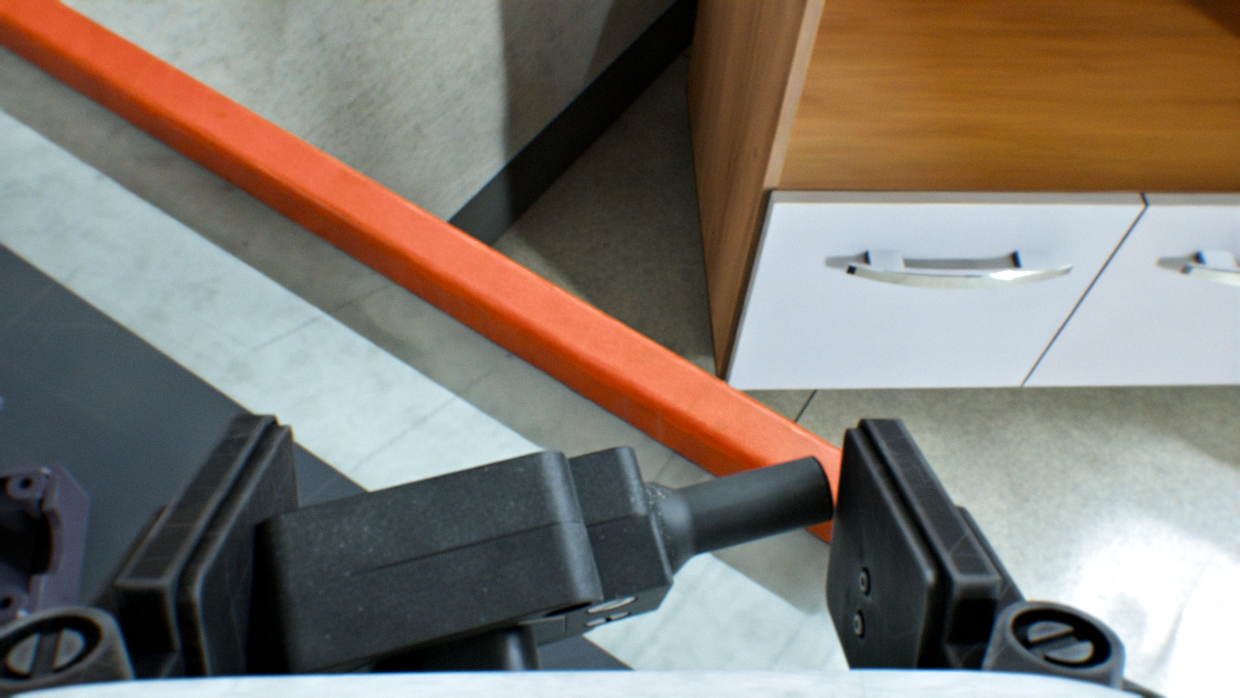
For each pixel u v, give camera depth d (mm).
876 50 980
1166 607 1058
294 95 819
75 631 101
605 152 1360
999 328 1034
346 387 216
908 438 136
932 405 1175
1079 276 969
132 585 101
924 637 111
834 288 962
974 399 1184
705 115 1197
